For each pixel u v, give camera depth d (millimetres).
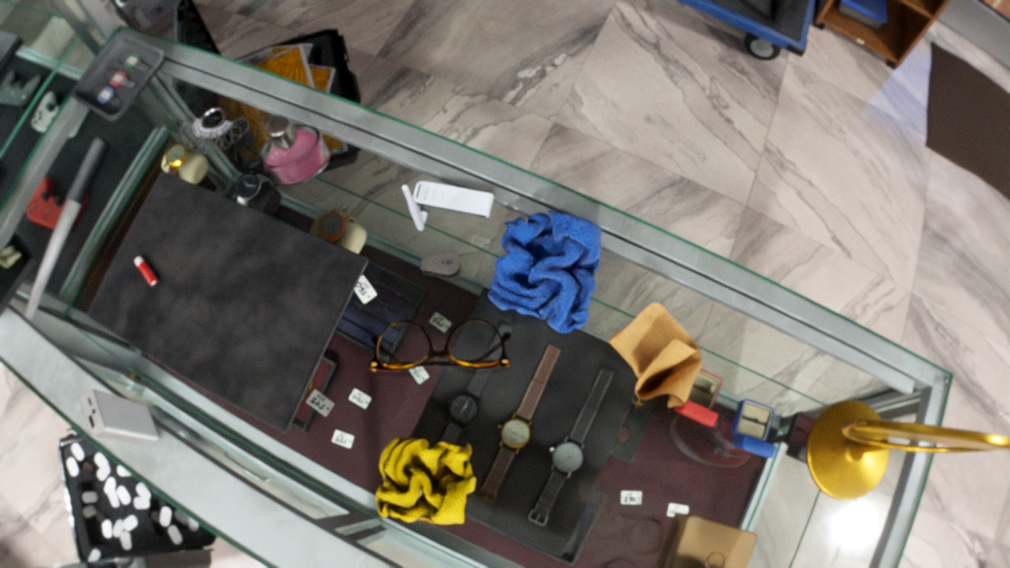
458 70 1846
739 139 1777
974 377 1556
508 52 1865
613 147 1766
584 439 826
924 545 1419
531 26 1895
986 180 1740
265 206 892
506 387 847
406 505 570
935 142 1779
